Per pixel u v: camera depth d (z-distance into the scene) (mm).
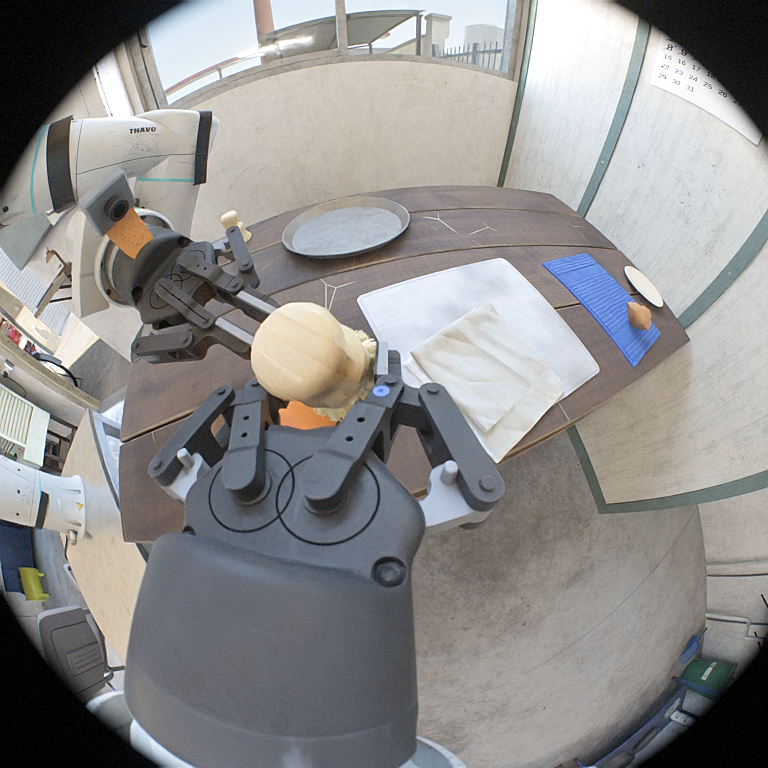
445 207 465
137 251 93
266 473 70
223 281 132
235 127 358
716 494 260
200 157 143
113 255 92
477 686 504
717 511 536
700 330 302
